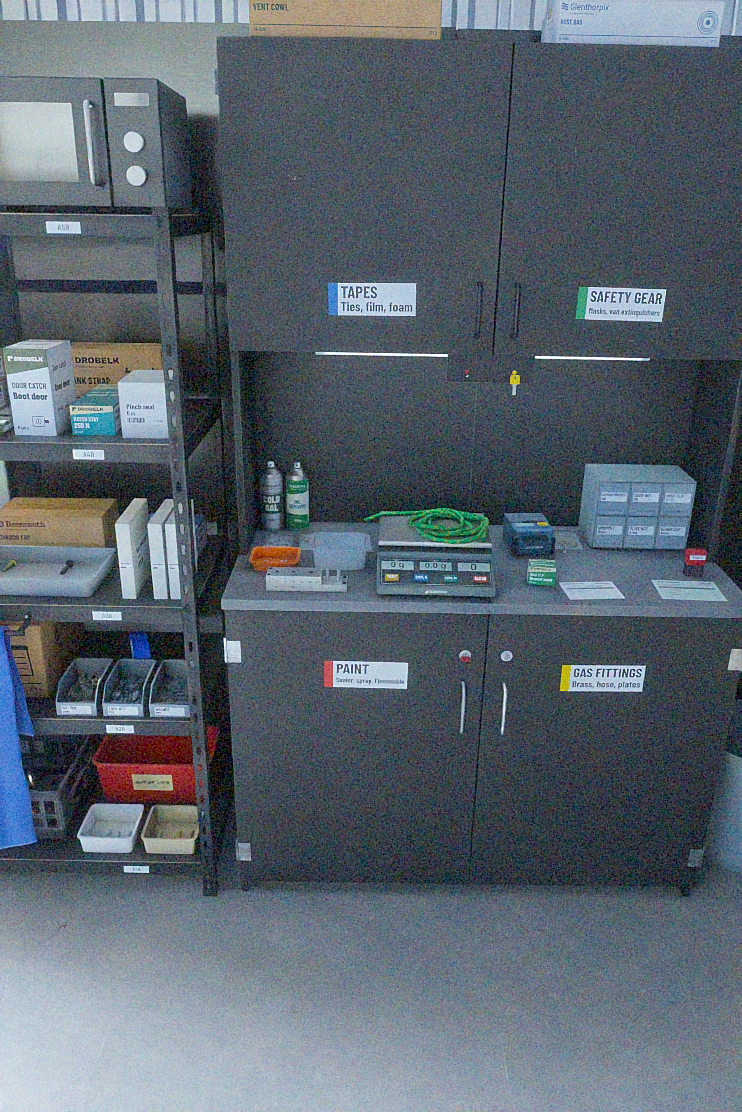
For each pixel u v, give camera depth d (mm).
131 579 2091
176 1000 2098
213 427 2407
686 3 1817
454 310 2043
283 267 2006
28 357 1900
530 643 2105
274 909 2378
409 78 1855
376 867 2377
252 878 2393
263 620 2083
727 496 2593
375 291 2026
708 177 1929
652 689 2155
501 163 1919
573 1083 1914
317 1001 2103
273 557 2288
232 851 2589
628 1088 1904
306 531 2483
